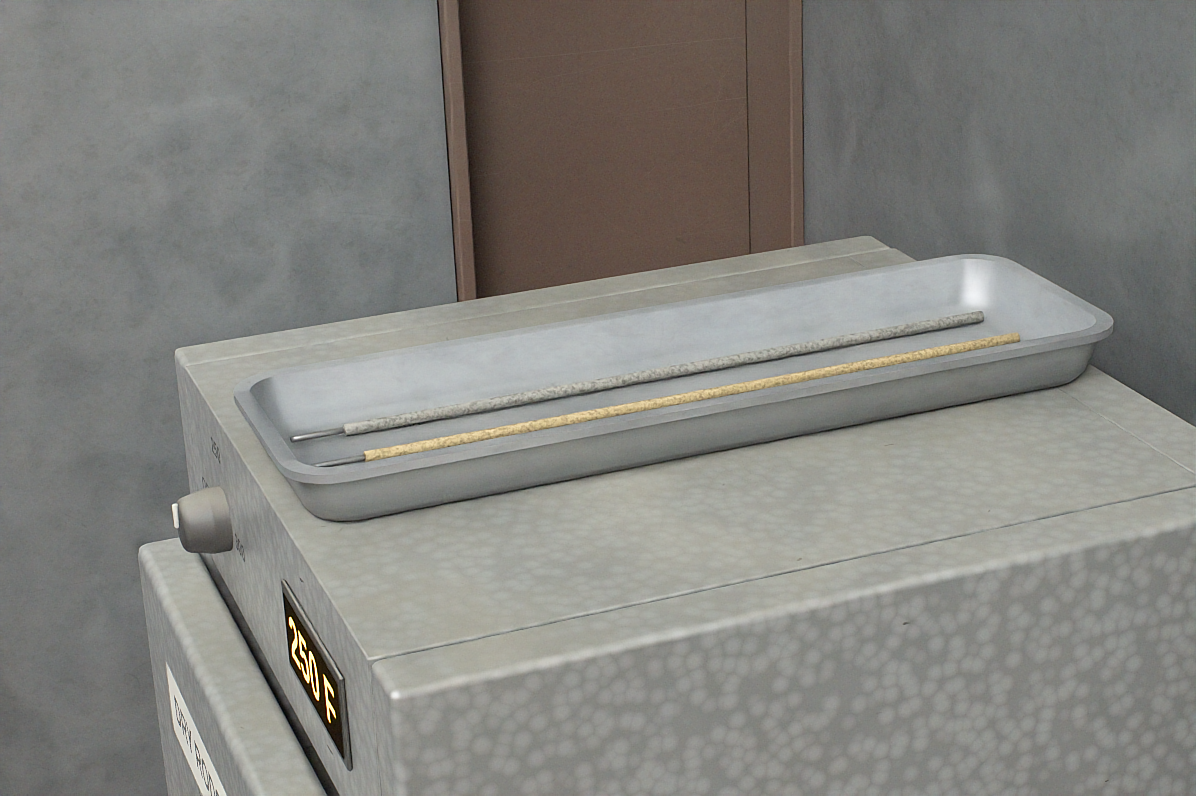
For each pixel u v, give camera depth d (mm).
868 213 1459
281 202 1424
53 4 1335
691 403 1017
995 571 930
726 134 1582
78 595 1463
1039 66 1237
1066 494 985
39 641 1464
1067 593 947
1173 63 1120
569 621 896
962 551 939
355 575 941
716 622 892
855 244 1306
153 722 1512
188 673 1110
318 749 1001
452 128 1439
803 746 924
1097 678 968
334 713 940
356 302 1464
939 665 935
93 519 1450
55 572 1452
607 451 1013
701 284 1253
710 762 911
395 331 1205
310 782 990
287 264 1439
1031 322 1146
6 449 1414
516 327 1203
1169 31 1119
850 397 1047
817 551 944
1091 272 1223
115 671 1490
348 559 955
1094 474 1003
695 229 1598
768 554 943
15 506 1428
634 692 887
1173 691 985
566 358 1116
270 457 1057
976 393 1075
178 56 1371
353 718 919
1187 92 1114
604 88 1538
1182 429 1044
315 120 1415
